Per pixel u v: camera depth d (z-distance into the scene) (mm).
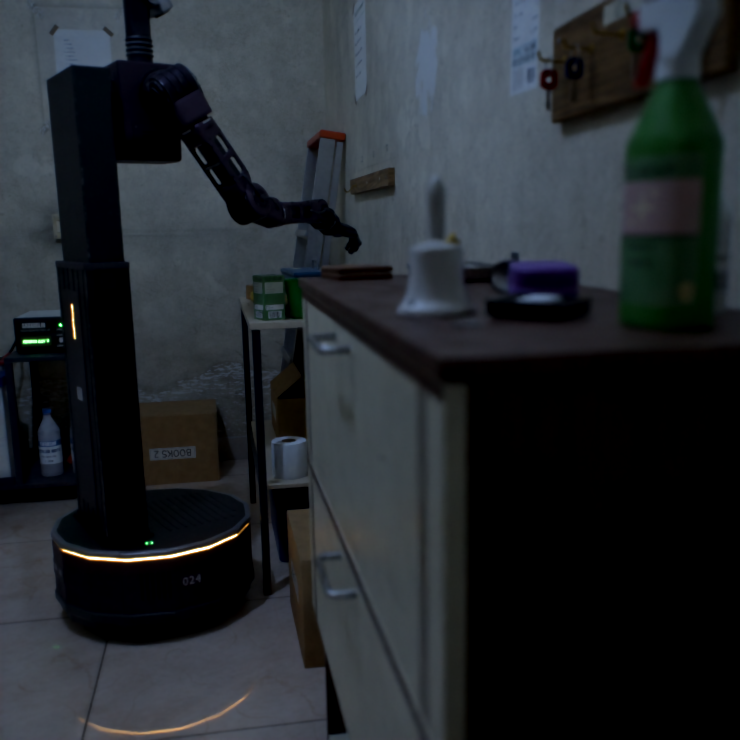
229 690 1881
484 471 579
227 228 3558
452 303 789
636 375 585
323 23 3458
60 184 2094
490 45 1489
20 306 3476
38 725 1768
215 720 1769
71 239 2073
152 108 2008
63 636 2149
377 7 2406
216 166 2035
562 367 566
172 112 1968
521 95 1357
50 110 2083
